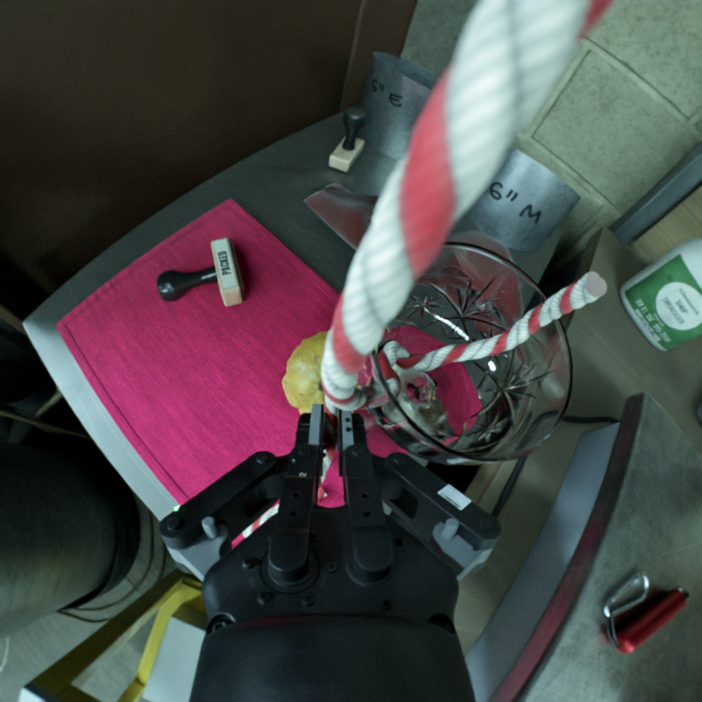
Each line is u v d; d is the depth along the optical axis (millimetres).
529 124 431
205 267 297
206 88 362
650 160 336
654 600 125
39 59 178
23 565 369
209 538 106
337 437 186
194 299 283
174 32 265
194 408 248
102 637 331
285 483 121
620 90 303
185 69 316
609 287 347
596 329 314
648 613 114
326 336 226
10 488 417
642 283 306
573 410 269
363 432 168
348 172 386
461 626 184
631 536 140
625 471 158
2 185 227
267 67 409
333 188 360
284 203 349
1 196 233
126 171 360
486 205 368
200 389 254
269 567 91
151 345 259
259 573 90
